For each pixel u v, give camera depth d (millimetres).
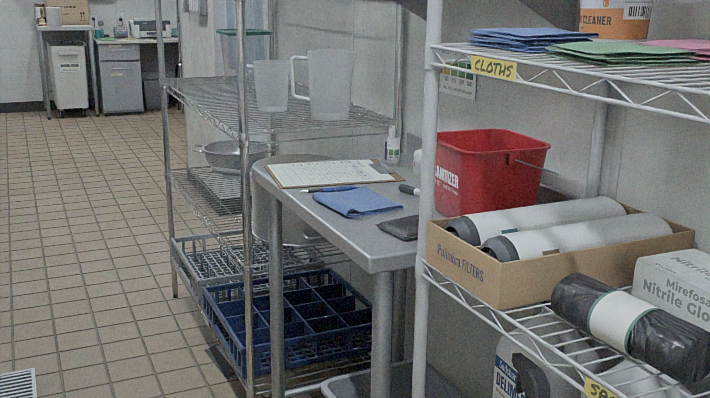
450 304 2030
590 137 1461
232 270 2996
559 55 1015
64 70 7048
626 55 925
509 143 1617
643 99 1327
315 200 1658
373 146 2367
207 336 2901
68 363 2684
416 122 2094
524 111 1642
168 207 3118
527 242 1127
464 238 1200
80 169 5347
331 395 1732
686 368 888
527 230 1170
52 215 4322
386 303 1393
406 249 1367
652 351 910
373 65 2305
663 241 1207
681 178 1268
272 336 2059
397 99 2129
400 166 1970
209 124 4381
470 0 1787
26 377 2586
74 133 6549
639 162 1351
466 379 1995
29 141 6218
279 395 2109
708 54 988
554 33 1109
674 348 887
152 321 3019
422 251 1294
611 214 1313
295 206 1661
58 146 6048
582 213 1292
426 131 1234
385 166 1909
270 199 1943
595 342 1508
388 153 1971
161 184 4996
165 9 7860
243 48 1899
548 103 1565
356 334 2476
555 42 1106
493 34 1137
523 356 1196
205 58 4296
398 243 1397
